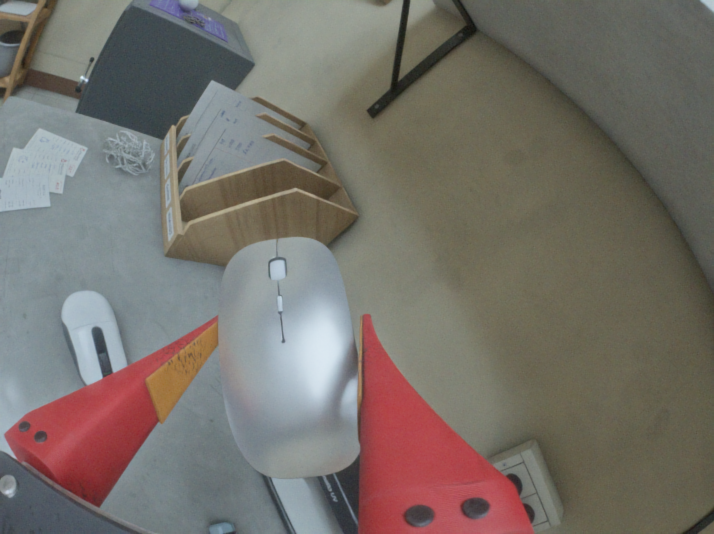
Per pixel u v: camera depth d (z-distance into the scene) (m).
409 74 0.501
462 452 0.054
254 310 0.135
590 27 0.170
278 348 0.126
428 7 0.500
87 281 0.293
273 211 0.427
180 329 0.364
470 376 0.391
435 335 0.430
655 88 0.146
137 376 0.082
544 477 0.276
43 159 0.295
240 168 0.484
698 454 0.168
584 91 0.280
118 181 0.400
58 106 1.093
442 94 0.466
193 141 0.462
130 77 0.687
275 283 0.143
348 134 0.575
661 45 0.102
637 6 0.095
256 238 0.460
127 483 0.206
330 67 0.639
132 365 0.088
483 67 0.425
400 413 0.069
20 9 0.456
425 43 0.496
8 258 0.212
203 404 0.328
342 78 0.610
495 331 0.381
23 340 0.195
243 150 0.462
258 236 0.458
